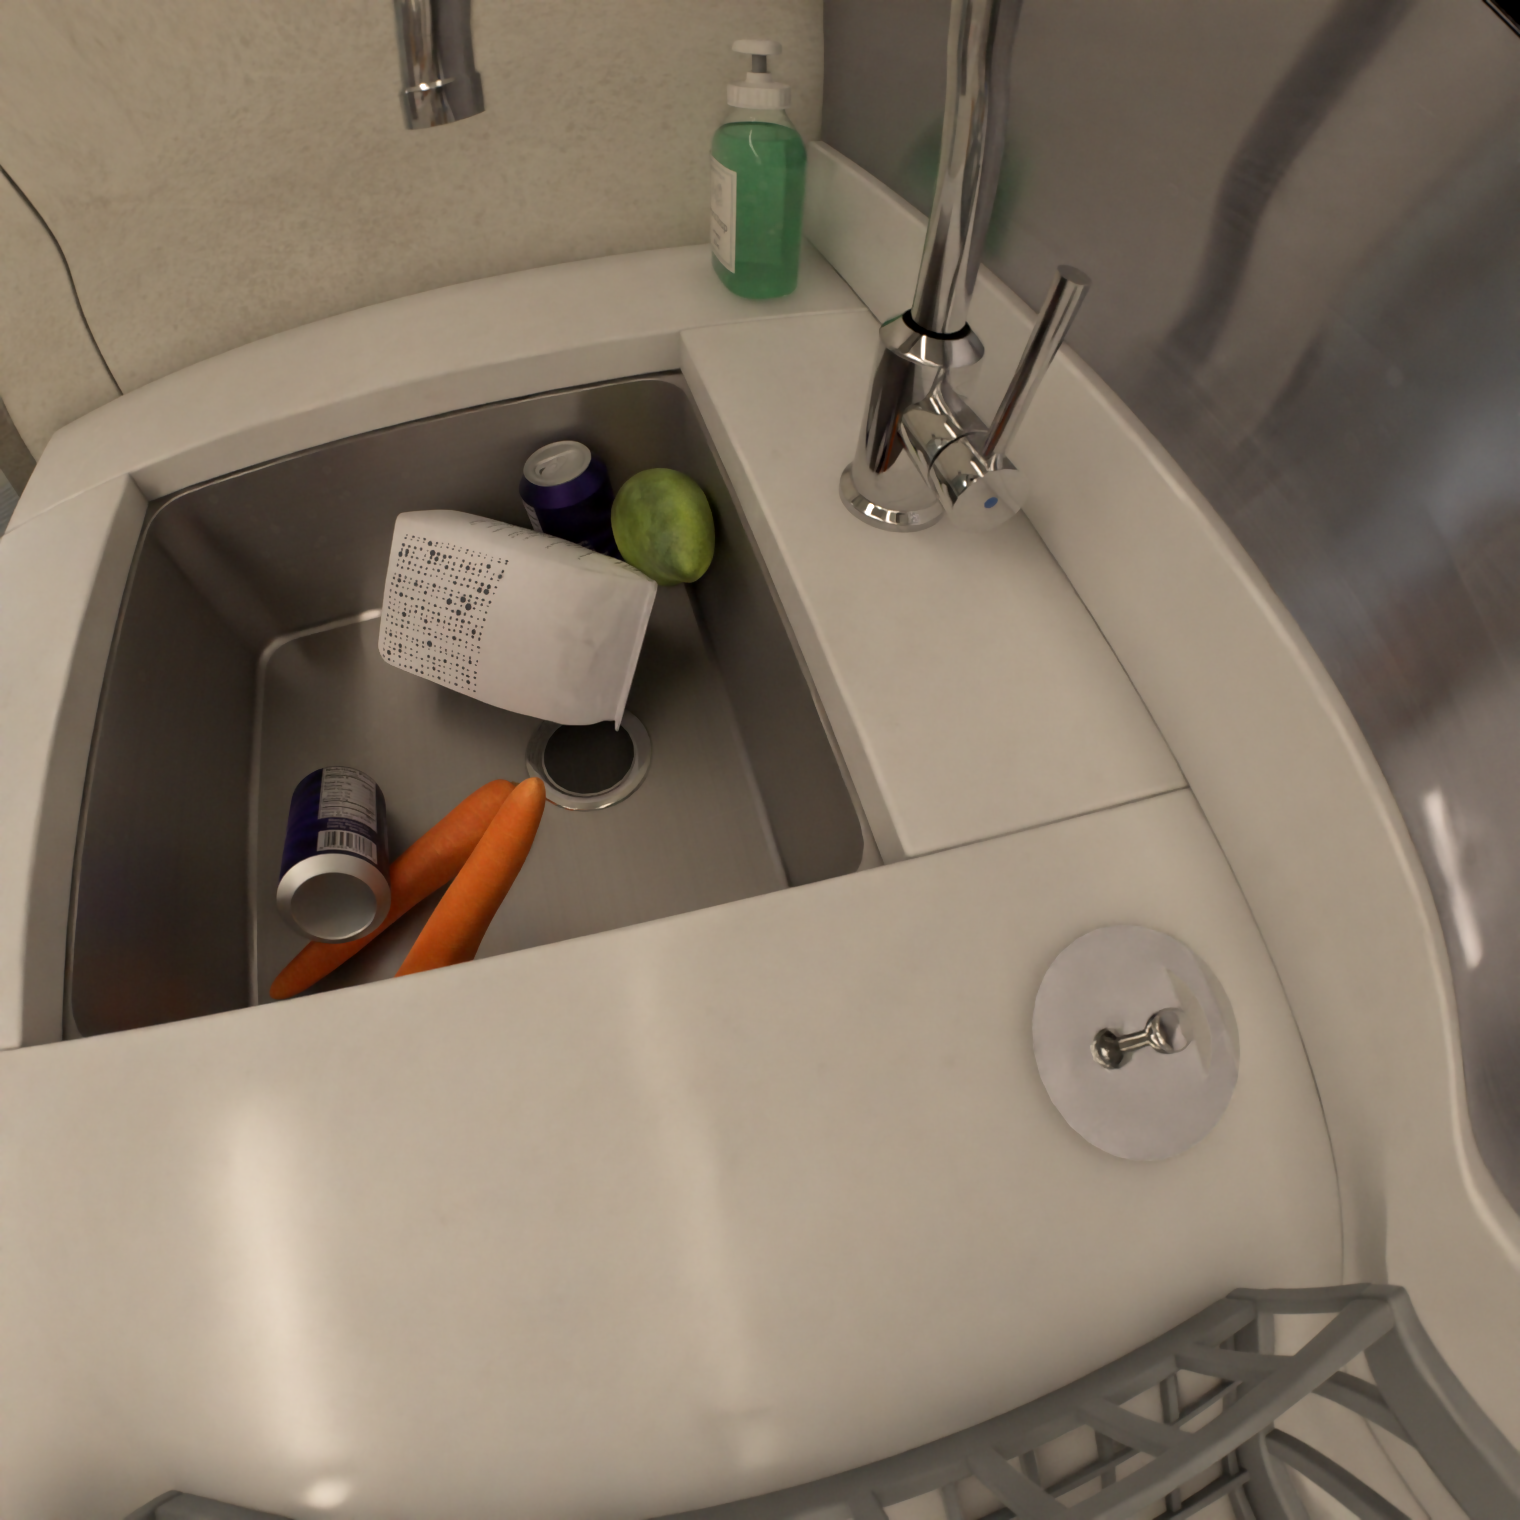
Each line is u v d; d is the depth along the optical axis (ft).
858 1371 0.612
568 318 1.363
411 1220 0.685
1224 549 0.704
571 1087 0.741
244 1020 0.776
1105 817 0.851
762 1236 0.673
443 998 0.784
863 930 0.803
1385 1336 0.321
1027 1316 0.623
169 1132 0.720
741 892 1.456
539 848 1.510
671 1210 0.686
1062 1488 0.505
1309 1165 0.652
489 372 1.323
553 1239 0.677
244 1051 0.761
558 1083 0.743
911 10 0.664
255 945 1.434
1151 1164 0.677
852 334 1.309
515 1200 0.693
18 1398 0.525
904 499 1.019
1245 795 0.762
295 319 1.435
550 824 1.533
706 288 1.402
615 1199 0.692
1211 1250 0.629
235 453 1.311
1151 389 0.755
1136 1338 0.598
